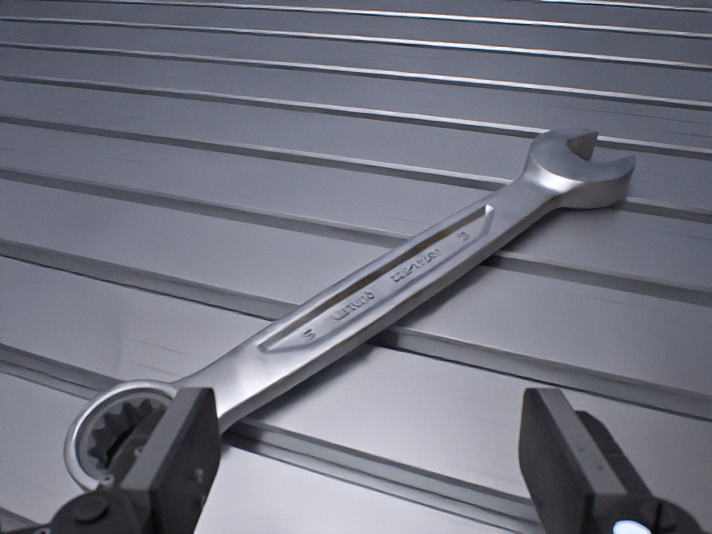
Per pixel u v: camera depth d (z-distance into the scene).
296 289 0.223
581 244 0.230
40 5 0.514
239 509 0.160
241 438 0.190
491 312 0.207
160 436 0.107
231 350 0.187
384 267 0.212
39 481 0.171
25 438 0.182
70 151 0.314
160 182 0.284
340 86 0.347
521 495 0.158
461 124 0.309
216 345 0.205
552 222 0.241
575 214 0.244
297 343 0.190
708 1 0.412
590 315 0.203
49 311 0.223
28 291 0.233
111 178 0.291
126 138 0.332
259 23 0.436
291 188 0.273
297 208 0.261
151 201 0.283
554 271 0.227
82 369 0.202
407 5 0.442
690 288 0.210
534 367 0.193
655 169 0.264
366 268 0.211
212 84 0.362
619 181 0.238
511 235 0.225
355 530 0.154
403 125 0.308
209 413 0.124
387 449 0.171
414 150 0.289
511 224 0.224
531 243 0.233
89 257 0.246
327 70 0.371
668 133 0.285
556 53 0.363
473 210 0.232
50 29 0.464
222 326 0.211
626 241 0.229
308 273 0.229
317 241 0.243
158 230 0.256
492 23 0.412
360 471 0.179
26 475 0.172
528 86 0.333
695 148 0.275
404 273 0.211
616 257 0.223
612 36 0.375
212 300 0.233
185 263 0.239
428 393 0.184
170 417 0.113
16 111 0.356
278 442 0.184
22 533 0.088
